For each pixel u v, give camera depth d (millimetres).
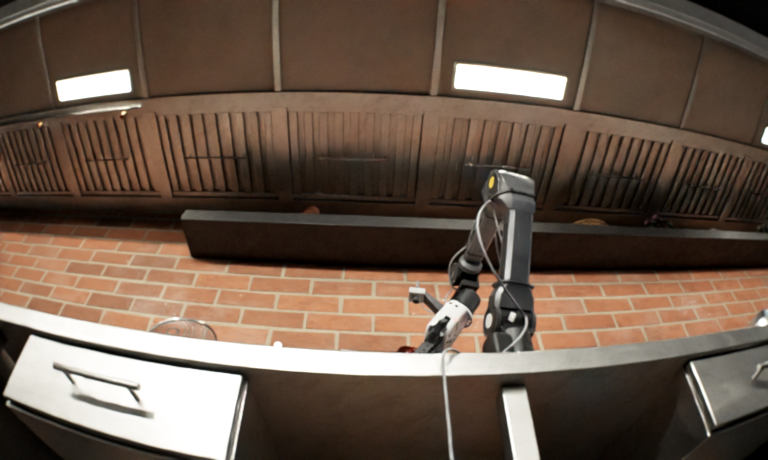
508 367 589
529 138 1672
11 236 1620
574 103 1566
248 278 1576
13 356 619
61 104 1480
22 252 1545
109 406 488
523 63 1479
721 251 1680
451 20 1387
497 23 1389
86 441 470
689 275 1701
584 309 1539
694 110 1553
